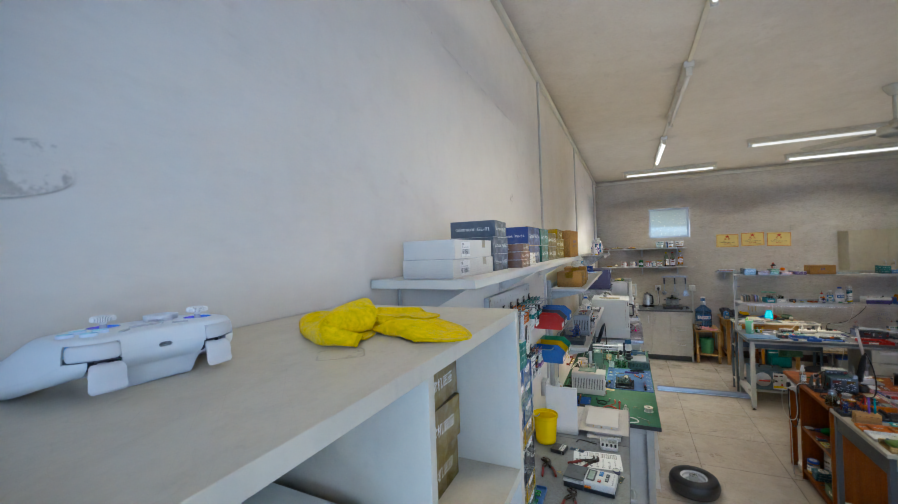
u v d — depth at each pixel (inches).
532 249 56.79
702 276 255.19
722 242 250.45
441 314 23.72
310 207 27.43
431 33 46.04
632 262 266.31
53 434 8.80
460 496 21.74
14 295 14.09
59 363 10.29
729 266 249.11
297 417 9.24
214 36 21.39
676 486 113.46
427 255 32.14
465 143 54.68
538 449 76.93
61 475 7.07
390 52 37.69
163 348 12.06
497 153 68.29
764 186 241.29
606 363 143.55
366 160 33.58
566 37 85.40
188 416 9.54
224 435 8.44
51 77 15.21
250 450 7.73
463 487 22.56
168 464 7.31
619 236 275.40
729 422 158.44
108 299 16.62
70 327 15.46
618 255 275.80
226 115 21.87
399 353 14.82
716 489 109.77
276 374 12.72
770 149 198.02
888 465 78.45
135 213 17.65
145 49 18.26
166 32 19.13
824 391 109.75
